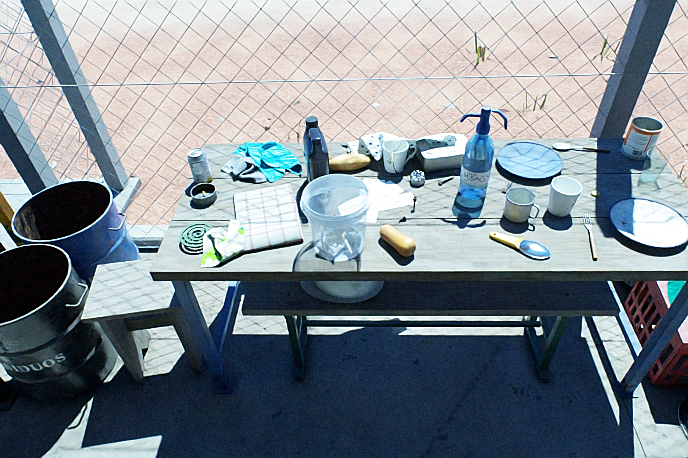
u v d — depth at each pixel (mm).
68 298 1783
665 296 1893
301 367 2020
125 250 2194
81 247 1991
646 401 1894
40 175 2238
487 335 2138
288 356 2099
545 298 1721
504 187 1656
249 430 1871
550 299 1717
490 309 1696
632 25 1750
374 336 2156
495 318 2201
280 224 1563
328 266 1449
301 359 1985
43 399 1966
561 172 1731
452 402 1921
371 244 1509
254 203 1653
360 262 1456
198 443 1842
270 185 1741
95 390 2018
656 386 1937
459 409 1900
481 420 1865
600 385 1949
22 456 1832
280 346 2137
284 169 1793
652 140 1712
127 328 1950
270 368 2061
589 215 1556
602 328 2141
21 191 3016
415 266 1436
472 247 1483
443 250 1479
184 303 1615
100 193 2225
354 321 1998
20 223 2065
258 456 1799
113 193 2967
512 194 1570
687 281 1516
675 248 1448
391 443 1815
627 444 1780
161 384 2026
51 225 2241
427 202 1642
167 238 1563
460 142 1769
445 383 1981
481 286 1771
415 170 1772
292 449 1813
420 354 2082
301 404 1939
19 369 1810
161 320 1953
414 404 1921
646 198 1576
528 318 2114
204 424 1895
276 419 1899
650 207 1561
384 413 1899
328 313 1734
